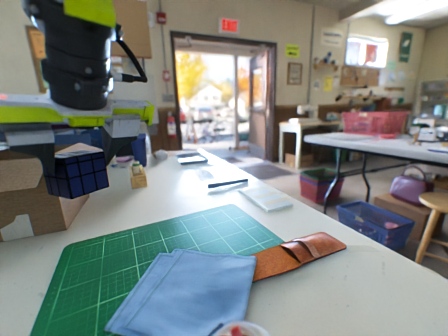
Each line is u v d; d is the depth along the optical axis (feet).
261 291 0.909
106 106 0.853
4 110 0.665
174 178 2.534
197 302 0.836
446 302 0.833
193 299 0.849
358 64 14.178
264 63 12.373
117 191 2.156
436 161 3.495
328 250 1.134
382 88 15.623
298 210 1.633
